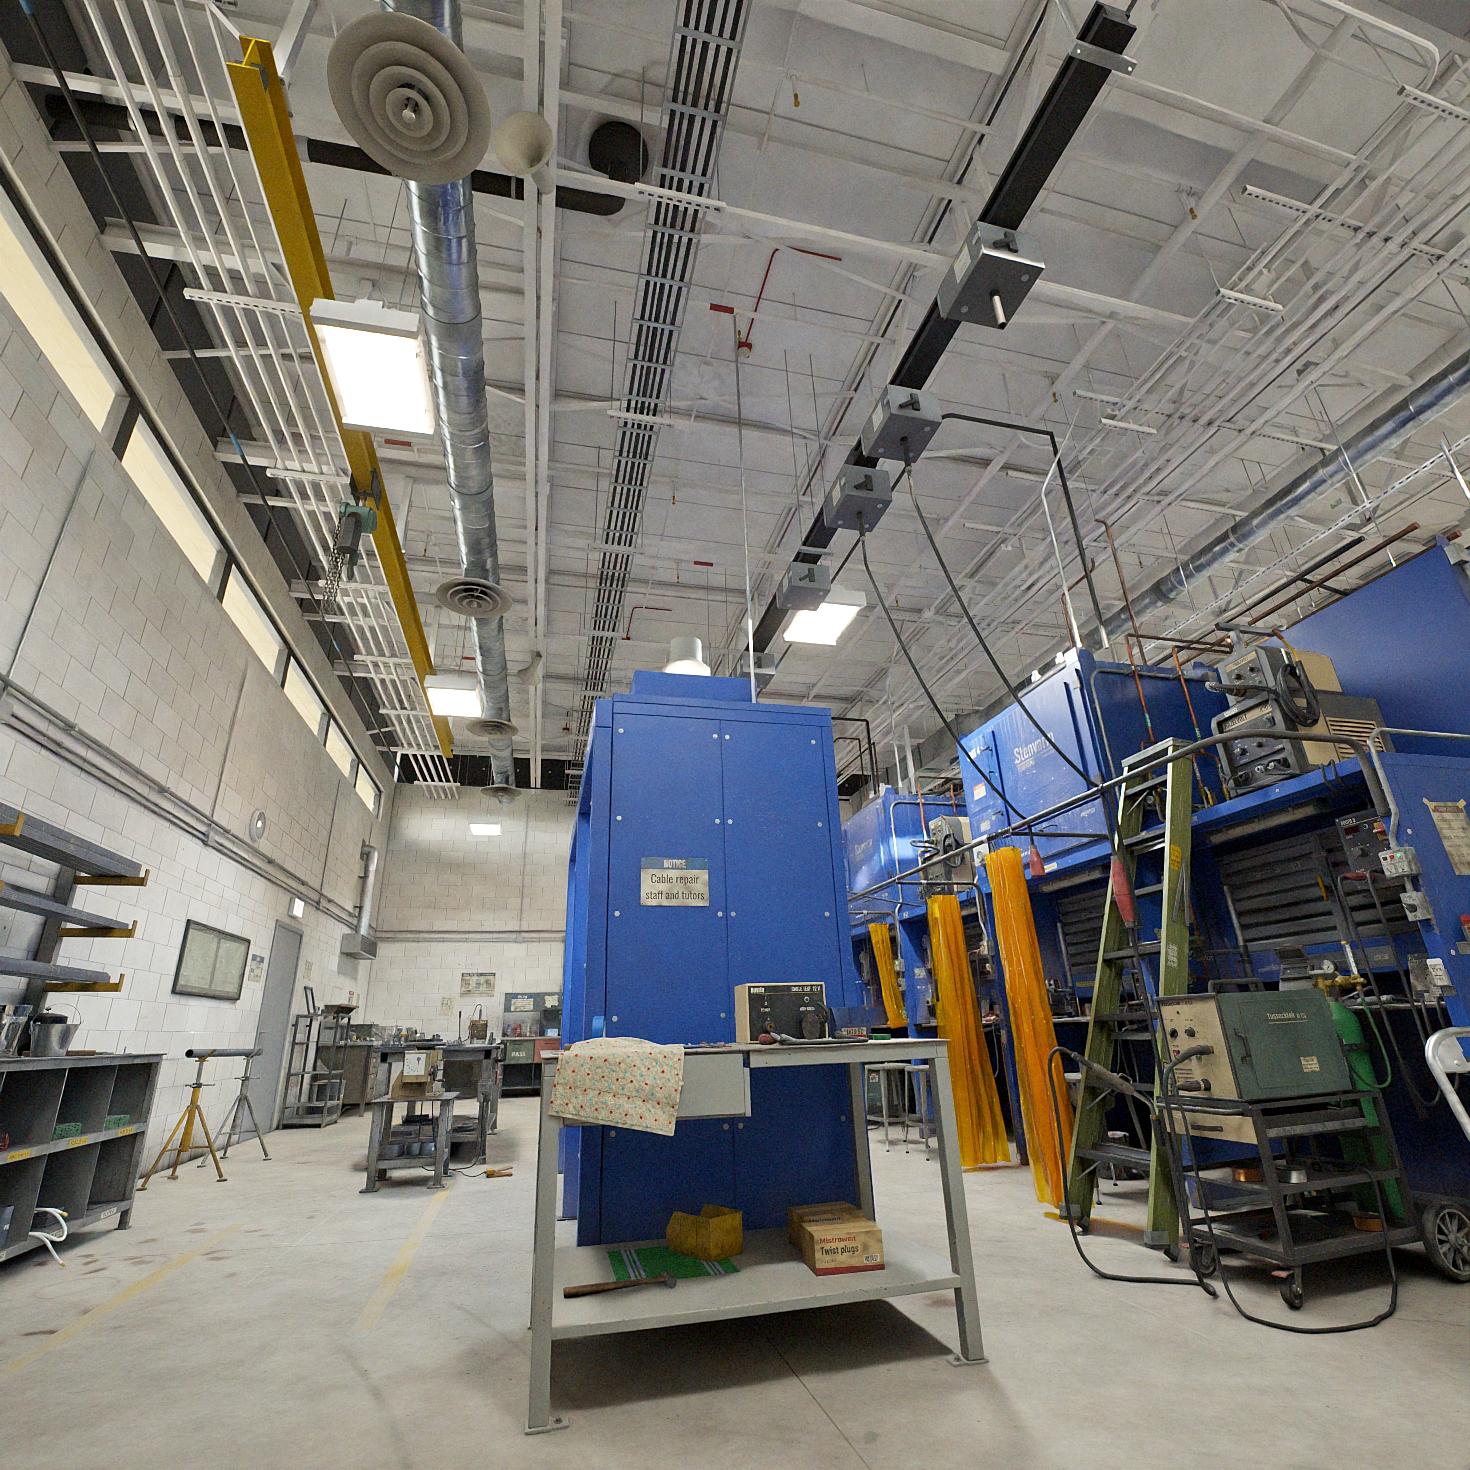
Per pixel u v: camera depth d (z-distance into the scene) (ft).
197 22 12.267
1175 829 12.091
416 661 23.058
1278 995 9.062
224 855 21.041
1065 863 15.316
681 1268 7.592
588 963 9.900
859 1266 7.293
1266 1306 7.660
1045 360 20.278
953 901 19.458
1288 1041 8.852
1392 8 10.817
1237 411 18.387
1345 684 13.223
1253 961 12.942
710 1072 7.180
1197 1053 8.792
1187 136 14.975
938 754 37.088
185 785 18.523
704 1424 5.901
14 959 11.083
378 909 41.381
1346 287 14.755
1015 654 36.812
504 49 11.176
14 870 12.510
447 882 42.799
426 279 12.819
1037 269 10.180
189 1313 8.518
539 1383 5.969
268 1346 7.579
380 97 9.421
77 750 14.096
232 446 19.115
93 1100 11.839
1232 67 13.808
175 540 17.280
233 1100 22.457
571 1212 12.807
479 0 12.604
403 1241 11.576
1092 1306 7.979
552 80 11.392
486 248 16.835
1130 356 20.202
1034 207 15.974
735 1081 7.203
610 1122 6.712
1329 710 11.338
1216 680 15.837
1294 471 20.773
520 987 41.661
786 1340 7.487
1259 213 15.420
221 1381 6.770
